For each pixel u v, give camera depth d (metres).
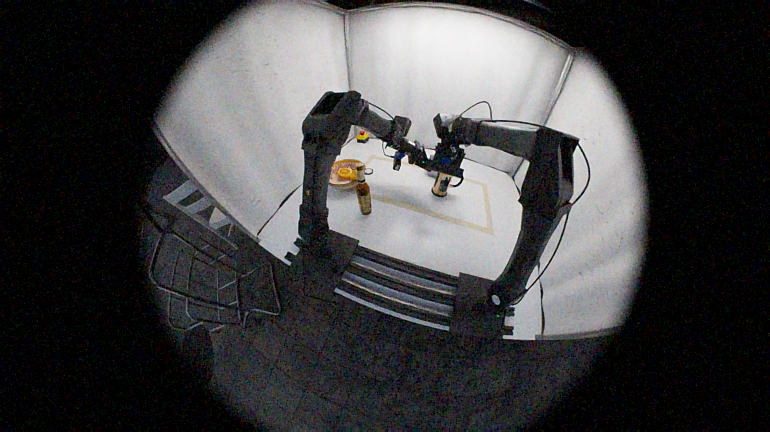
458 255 0.494
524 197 0.174
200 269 0.890
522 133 0.161
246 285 0.929
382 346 0.791
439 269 0.463
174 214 1.316
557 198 0.123
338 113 0.218
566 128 0.353
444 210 0.622
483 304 0.311
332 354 0.727
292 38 0.290
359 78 0.716
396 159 0.550
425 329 0.866
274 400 0.408
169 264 0.763
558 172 0.115
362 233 0.542
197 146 0.200
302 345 0.733
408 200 0.651
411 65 0.586
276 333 0.748
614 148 0.143
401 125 0.473
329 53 0.486
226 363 0.457
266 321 0.786
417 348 0.783
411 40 0.475
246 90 0.270
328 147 0.251
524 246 0.197
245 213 0.440
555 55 0.235
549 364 0.510
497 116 0.631
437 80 0.612
